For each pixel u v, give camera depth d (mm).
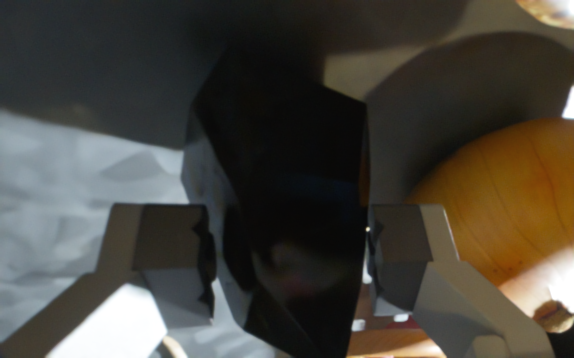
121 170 120
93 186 121
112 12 91
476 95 144
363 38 115
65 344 66
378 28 114
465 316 87
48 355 64
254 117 90
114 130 111
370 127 139
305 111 95
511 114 157
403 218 95
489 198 120
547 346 81
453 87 138
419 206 98
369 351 208
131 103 107
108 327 73
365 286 217
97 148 113
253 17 101
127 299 75
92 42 94
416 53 124
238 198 86
